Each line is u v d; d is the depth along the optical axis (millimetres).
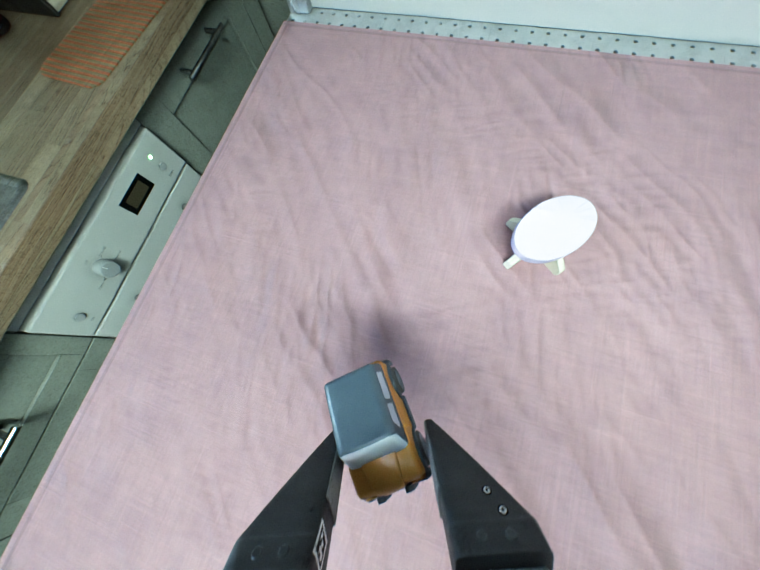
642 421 266
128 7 506
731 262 295
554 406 278
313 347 322
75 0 536
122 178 507
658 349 281
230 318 343
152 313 358
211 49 583
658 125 347
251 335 334
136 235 555
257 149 410
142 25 487
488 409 284
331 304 333
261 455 297
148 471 306
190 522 288
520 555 103
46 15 530
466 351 302
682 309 288
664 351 280
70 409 536
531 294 310
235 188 396
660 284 297
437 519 264
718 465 251
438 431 168
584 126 359
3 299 388
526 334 299
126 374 339
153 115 545
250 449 300
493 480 132
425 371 301
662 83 362
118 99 455
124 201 519
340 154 391
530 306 307
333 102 418
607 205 327
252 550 114
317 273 346
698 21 357
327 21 468
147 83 490
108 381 340
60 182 414
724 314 283
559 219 271
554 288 309
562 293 306
